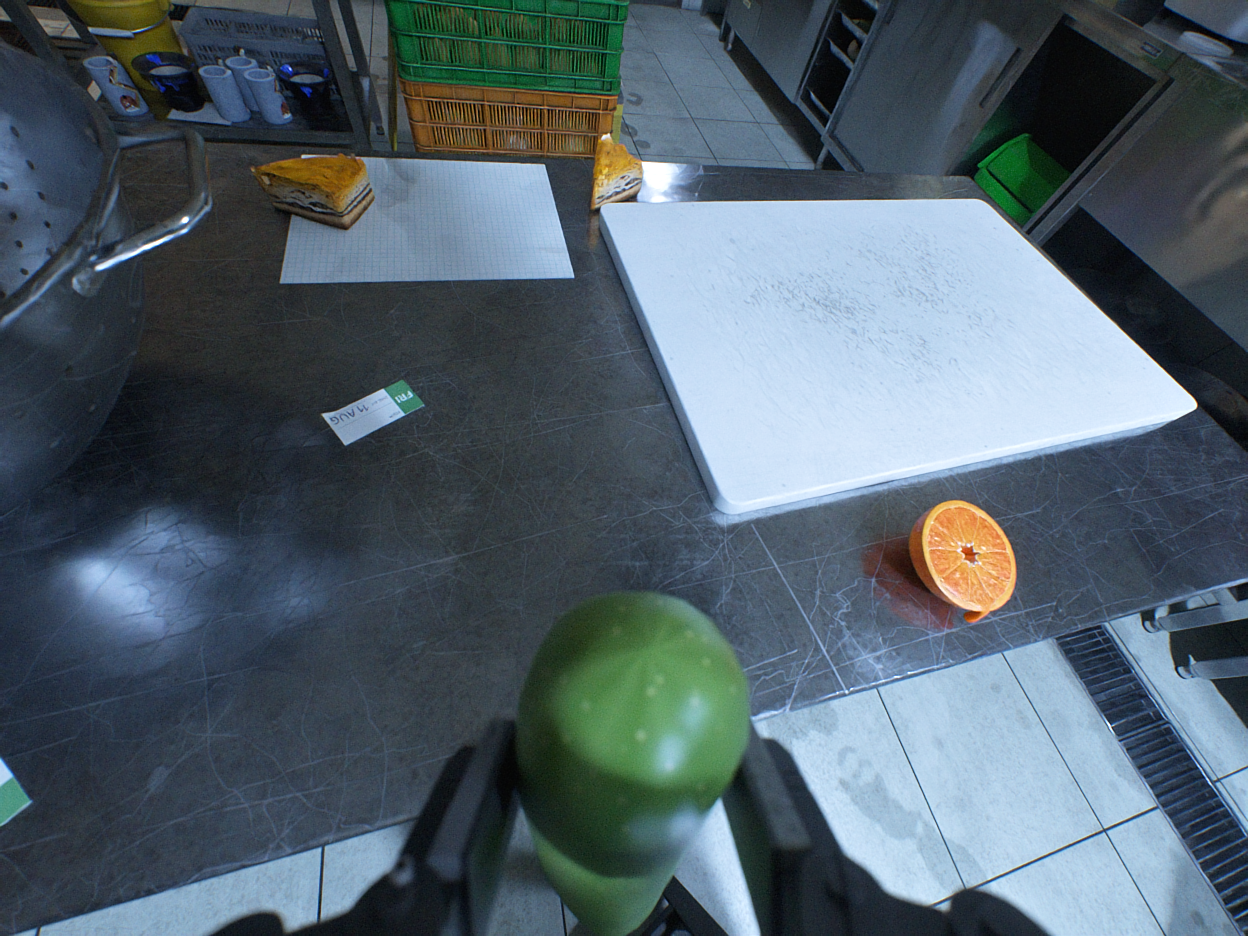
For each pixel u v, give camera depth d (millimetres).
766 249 392
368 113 1630
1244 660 1111
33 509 217
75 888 160
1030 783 1039
